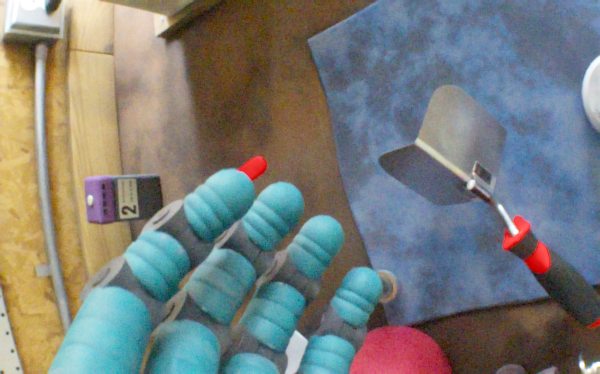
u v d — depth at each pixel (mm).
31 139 523
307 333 127
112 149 621
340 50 393
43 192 512
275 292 117
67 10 592
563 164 280
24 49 521
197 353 81
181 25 529
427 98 346
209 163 508
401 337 340
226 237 109
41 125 522
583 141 268
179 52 538
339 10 392
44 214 510
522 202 301
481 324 324
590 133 264
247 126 468
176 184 548
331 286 413
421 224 355
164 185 565
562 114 278
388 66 365
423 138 267
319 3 405
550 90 282
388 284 366
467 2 316
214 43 497
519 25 292
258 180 462
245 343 104
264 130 454
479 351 324
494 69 309
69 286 535
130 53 615
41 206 511
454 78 330
